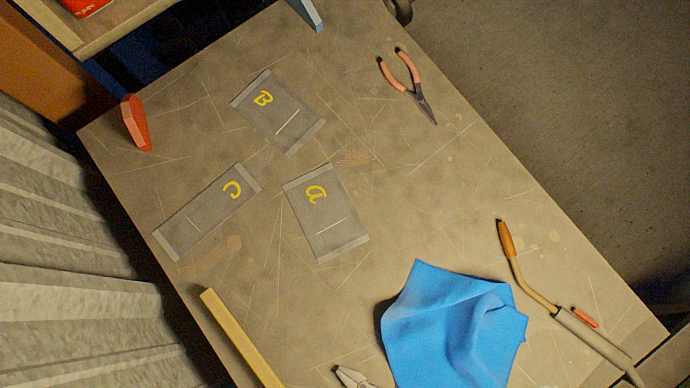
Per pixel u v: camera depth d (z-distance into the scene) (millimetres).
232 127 974
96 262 865
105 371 662
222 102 987
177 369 878
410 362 858
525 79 1906
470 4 1991
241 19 1547
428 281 886
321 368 861
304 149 959
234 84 996
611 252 1740
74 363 603
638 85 1887
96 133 979
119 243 1028
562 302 877
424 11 1989
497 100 1889
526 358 856
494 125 1865
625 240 1749
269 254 912
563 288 882
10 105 984
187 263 912
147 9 1139
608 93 1883
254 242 918
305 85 991
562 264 893
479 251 902
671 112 1858
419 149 952
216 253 915
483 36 1955
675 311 1161
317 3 1035
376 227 918
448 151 950
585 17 1963
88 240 882
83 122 1079
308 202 932
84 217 949
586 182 1803
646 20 1952
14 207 732
